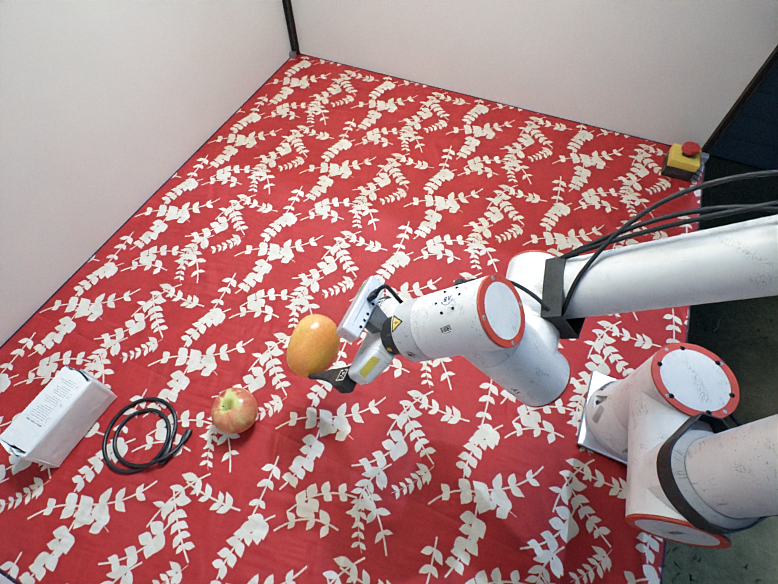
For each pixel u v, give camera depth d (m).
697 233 0.455
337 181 1.181
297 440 0.819
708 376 0.638
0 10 0.738
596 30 1.090
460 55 1.285
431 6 1.212
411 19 1.263
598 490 0.763
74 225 0.994
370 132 1.286
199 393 0.872
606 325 0.934
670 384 0.633
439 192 1.151
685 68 1.073
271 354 0.914
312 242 1.070
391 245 1.060
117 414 0.845
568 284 0.526
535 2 1.099
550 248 1.046
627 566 0.703
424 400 0.855
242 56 1.295
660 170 1.178
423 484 0.774
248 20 1.267
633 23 1.047
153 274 1.029
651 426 0.627
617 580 0.693
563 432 0.817
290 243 1.070
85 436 0.831
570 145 1.238
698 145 1.111
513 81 1.278
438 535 0.732
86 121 0.937
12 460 0.810
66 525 0.751
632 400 0.684
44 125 0.863
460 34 1.238
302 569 0.710
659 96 1.146
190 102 1.177
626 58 1.110
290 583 0.700
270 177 1.194
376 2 1.268
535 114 1.314
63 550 0.731
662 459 0.567
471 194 1.145
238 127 1.310
